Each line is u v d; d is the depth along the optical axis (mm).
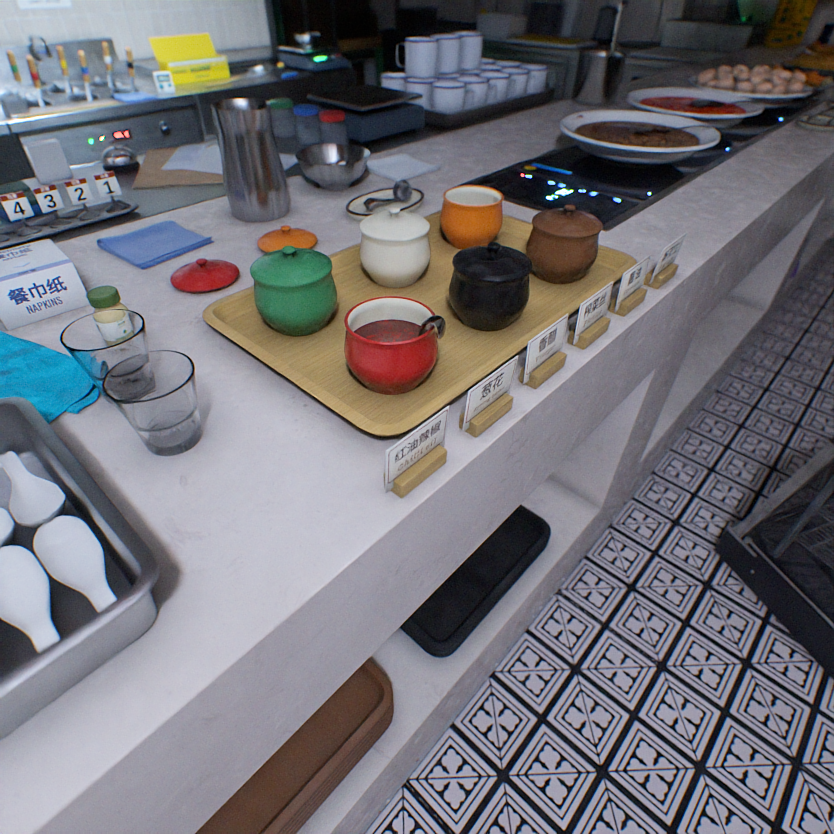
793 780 1110
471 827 1046
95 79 2661
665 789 1097
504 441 615
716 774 1118
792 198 1326
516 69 1895
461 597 1118
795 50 3115
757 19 3493
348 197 1176
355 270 896
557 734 1173
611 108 1886
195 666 401
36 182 1236
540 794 1089
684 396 1698
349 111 1509
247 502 521
